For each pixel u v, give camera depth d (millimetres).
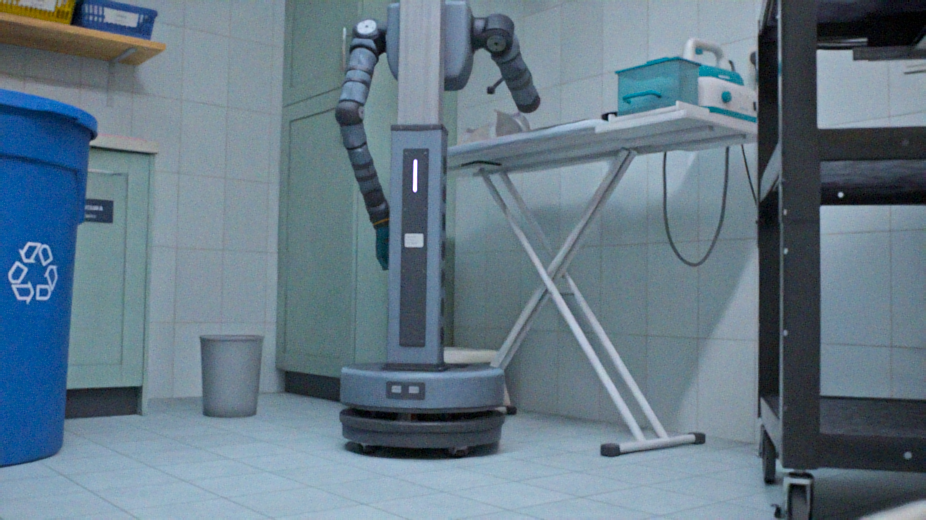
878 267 2315
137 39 3180
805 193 1381
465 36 2423
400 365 2297
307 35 3734
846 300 2380
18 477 1914
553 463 2217
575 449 2439
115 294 2925
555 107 3269
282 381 3850
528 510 1703
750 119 2392
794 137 1389
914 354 2234
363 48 2497
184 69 3601
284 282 3785
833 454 1358
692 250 2776
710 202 2730
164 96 3546
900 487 1959
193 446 2377
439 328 2301
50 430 2147
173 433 2601
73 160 2169
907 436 1393
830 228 2423
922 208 2231
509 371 3407
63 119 2119
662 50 2895
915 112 2253
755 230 2605
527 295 3346
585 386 3102
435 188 2306
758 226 1984
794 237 1385
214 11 3687
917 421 1584
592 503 1771
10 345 2017
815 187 1378
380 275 3453
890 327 2284
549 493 1861
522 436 2667
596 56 3120
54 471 1991
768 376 2012
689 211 2790
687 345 2777
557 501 1785
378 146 3460
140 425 2751
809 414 1368
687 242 2792
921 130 1342
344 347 3395
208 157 3659
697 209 2767
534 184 3340
